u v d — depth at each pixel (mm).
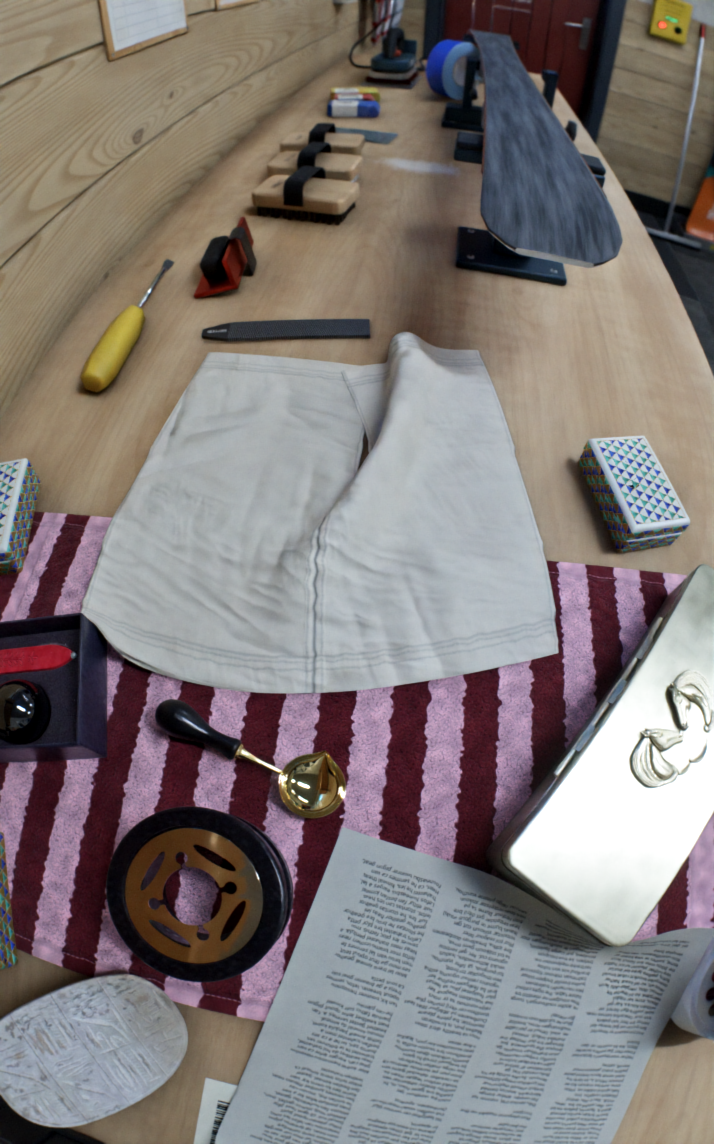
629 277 537
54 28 289
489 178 349
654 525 325
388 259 530
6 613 317
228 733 284
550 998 207
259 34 685
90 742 256
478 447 390
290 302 486
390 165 685
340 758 278
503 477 376
